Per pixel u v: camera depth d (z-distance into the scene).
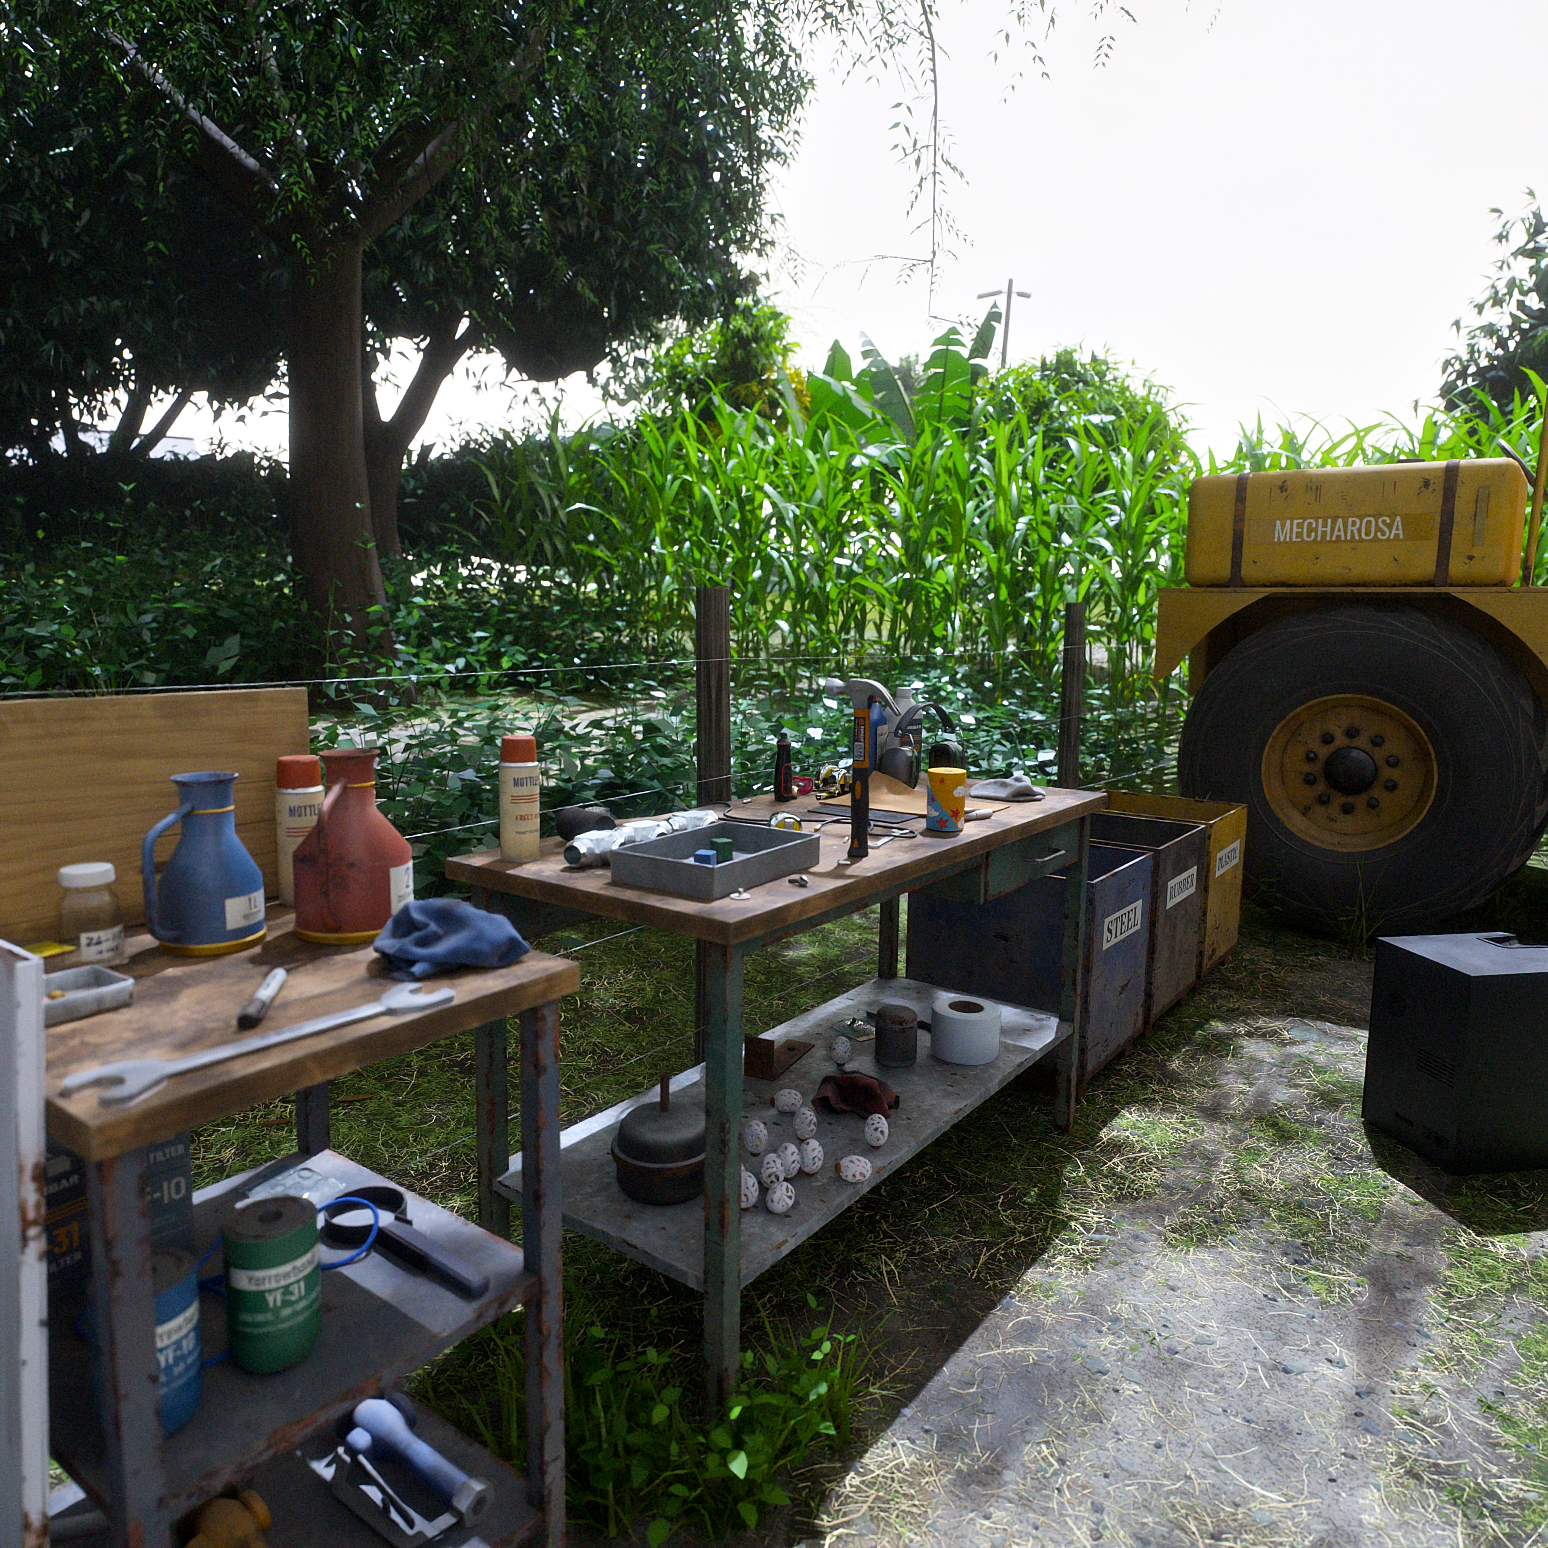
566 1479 1.590
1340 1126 2.811
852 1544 1.524
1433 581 4.083
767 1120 2.167
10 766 1.318
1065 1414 1.779
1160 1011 3.405
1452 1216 2.391
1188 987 3.639
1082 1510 1.588
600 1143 2.063
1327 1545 1.529
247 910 1.353
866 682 1.880
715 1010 1.580
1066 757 4.510
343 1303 1.295
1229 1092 3.004
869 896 1.880
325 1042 1.069
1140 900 3.142
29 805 1.337
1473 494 3.970
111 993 1.142
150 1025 1.107
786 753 2.470
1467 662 4.044
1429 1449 1.715
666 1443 1.543
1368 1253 2.246
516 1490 1.431
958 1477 1.645
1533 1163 2.598
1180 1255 2.229
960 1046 2.446
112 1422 0.964
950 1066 2.440
